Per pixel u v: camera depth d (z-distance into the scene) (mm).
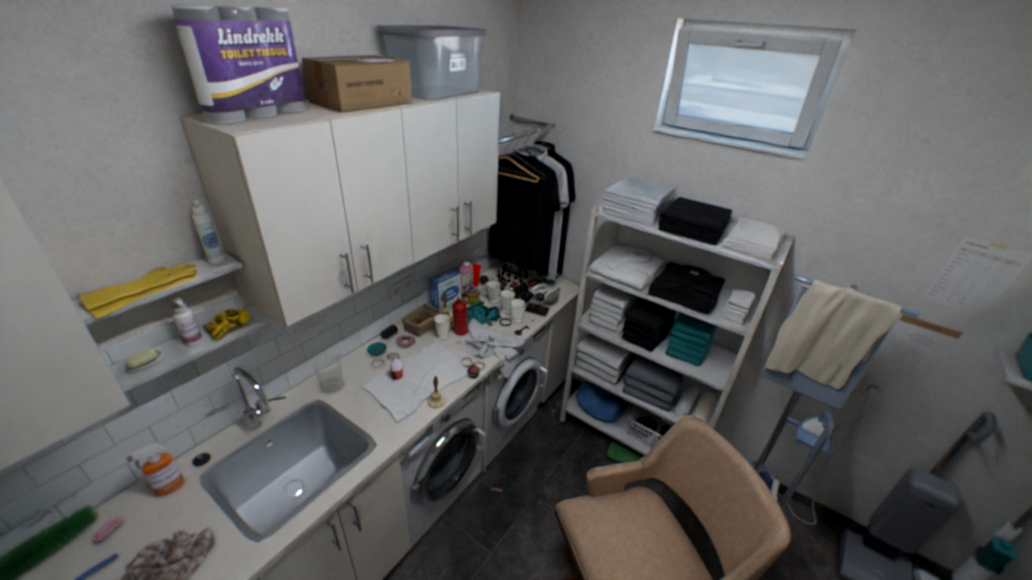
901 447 2249
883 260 1978
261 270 1502
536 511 2576
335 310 2141
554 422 3135
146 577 1354
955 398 2030
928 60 1651
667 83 2240
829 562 2417
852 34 1807
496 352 2342
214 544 1476
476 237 2879
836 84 1829
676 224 2094
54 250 1257
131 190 1352
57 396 1106
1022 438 1946
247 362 1857
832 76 1896
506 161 2541
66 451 1441
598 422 2976
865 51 1739
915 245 1891
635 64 2249
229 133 1247
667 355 2482
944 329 1948
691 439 2036
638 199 2163
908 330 2027
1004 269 1759
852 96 1816
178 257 1519
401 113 1665
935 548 2354
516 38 2543
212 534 1498
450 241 2158
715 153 2200
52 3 1099
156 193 1406
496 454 2855
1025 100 1554
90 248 1320
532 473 2784
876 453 2333
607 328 2646
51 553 1409
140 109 1304
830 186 1981
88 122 1224
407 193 1823
